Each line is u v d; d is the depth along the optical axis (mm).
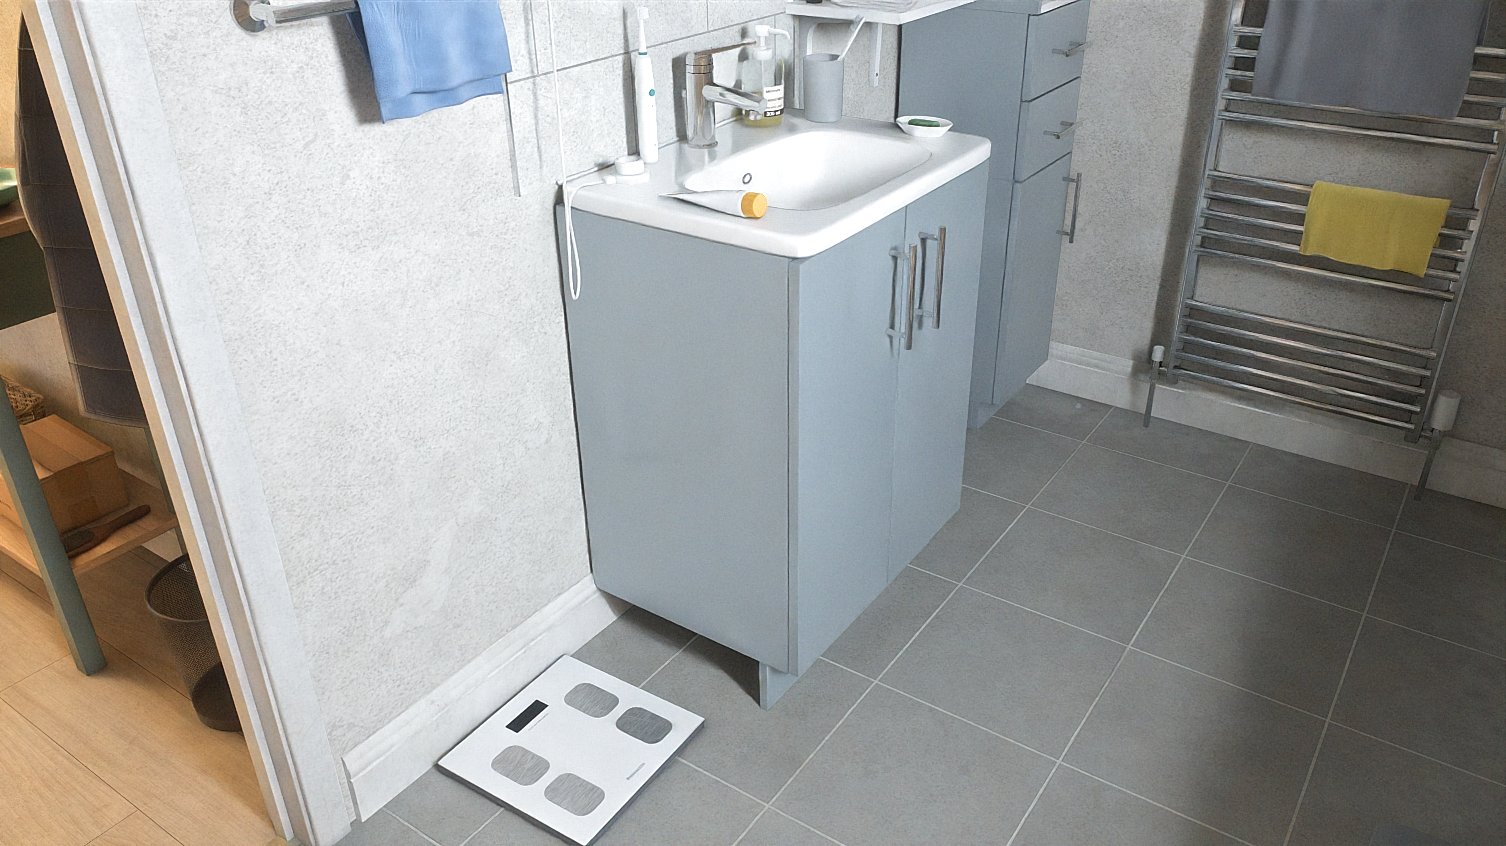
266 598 1442
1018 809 1696
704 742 1825
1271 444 2626
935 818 1683
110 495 2052
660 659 2003
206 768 1789
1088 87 2555
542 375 1783
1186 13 2376
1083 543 2299
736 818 1687
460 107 1511
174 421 1330
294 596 1494
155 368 1300
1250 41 2328
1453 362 2349
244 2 1217
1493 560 2231
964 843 1642
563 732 1815
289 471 1436
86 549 1954
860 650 2018
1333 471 2531
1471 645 2009
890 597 2151
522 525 1838
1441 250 2191
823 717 1871
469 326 1627
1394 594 2140
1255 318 2445
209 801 1729
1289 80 2206
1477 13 1997
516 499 1809
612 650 2026
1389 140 2168
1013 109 2341
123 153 1158
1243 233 2488
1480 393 2343
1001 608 2117
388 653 1663
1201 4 2353
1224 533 2324
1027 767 1769
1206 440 2660
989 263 2515
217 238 1274
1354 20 2112
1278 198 2418
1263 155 2400
